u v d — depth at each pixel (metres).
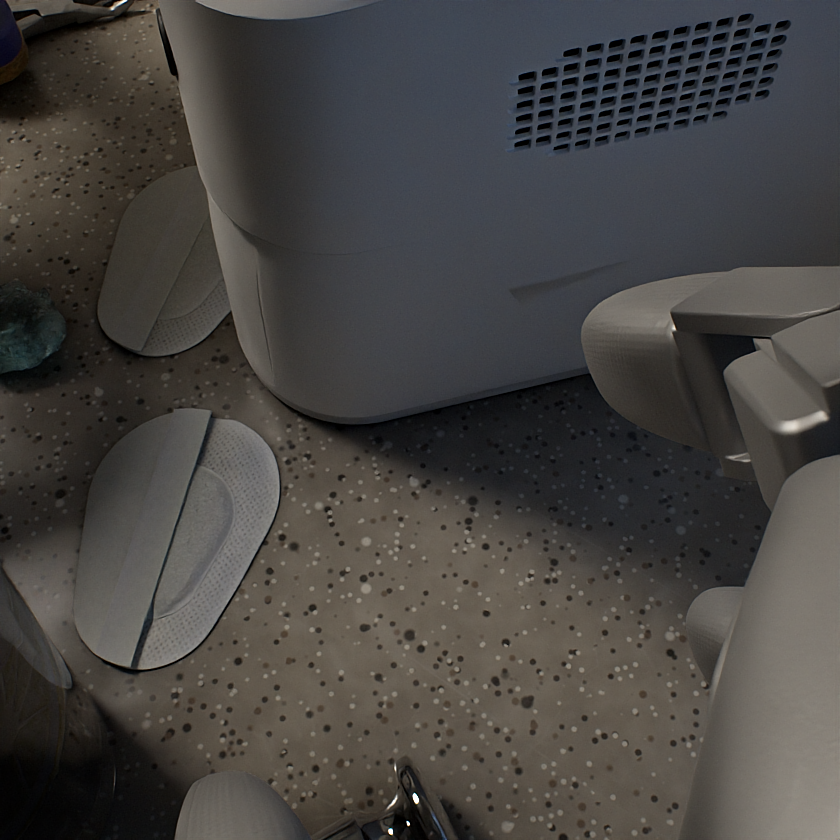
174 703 0.301
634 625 0.310
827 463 0.094
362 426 0.344
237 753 0.294
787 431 0.116
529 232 0.284
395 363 0.317
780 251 0.320
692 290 0.158
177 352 0.359
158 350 0.359
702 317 0.146
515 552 0.322
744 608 0.086
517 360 0.332
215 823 0.137
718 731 0.077
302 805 0.287
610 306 0.172
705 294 0.152
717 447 0.157
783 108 0.270
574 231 0.288
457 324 0.309
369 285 0.286
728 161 0.281
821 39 0.254
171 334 0.362
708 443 0.158
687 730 0.295
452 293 0.297
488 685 0.302
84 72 0.426
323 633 0.311
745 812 0.070
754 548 0.321
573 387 0.350
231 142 0.251
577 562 0.320
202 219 0.384
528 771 0.291
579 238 0.291
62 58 0.430
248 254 0.289
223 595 0.316
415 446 0.340
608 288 0.314
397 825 0.261
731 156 0.280
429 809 0.253
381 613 0.313
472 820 0.285
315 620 0.313
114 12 0.438
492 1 0.221
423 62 0.229
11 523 0.330
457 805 0.287
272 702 0.301
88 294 0.372
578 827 0.283
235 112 0.241
